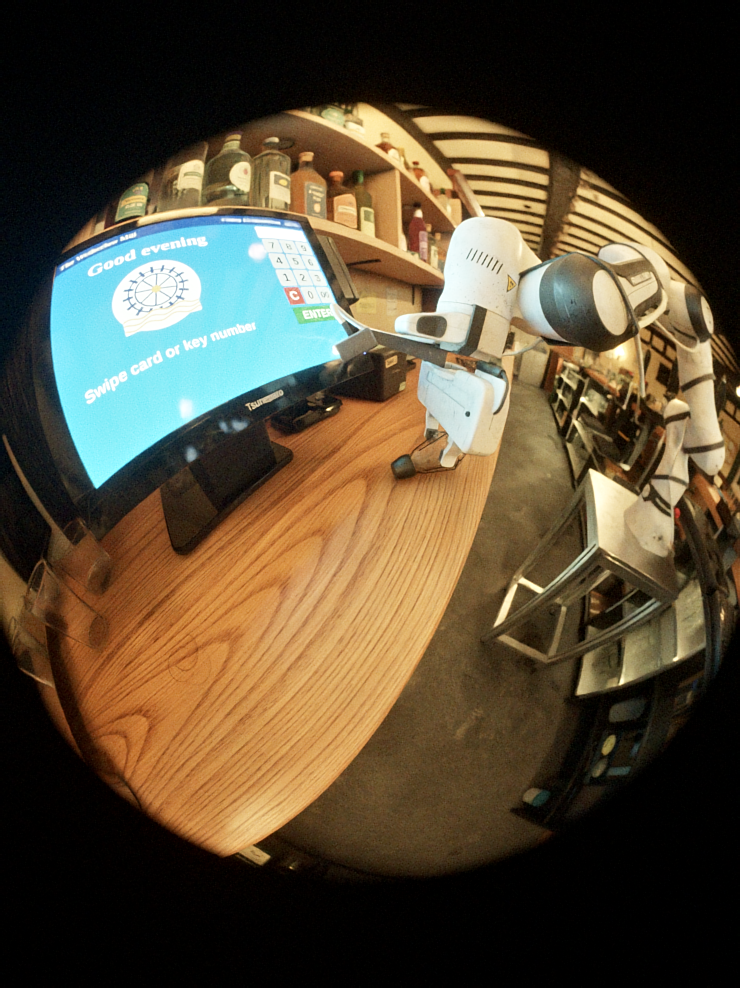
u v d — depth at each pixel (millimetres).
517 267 134
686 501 225
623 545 346
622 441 1206
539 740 472
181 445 143
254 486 301
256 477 309
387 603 196
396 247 419
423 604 194
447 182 581
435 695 776
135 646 131
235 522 269
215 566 221
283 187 137
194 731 89
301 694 135
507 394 171
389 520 269
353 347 211
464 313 178
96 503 89
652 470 621
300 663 155
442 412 264
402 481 320
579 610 944
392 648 166
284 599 198
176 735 78
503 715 639
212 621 174
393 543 245
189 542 225
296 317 213
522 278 145
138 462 116
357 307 711
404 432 424
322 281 231
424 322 188
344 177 245
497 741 543
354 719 122
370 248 370
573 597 814
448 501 289
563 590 484
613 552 339
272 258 169
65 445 63
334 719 121
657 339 1629
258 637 169
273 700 129
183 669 132
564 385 2673
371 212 309
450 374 232
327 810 325
